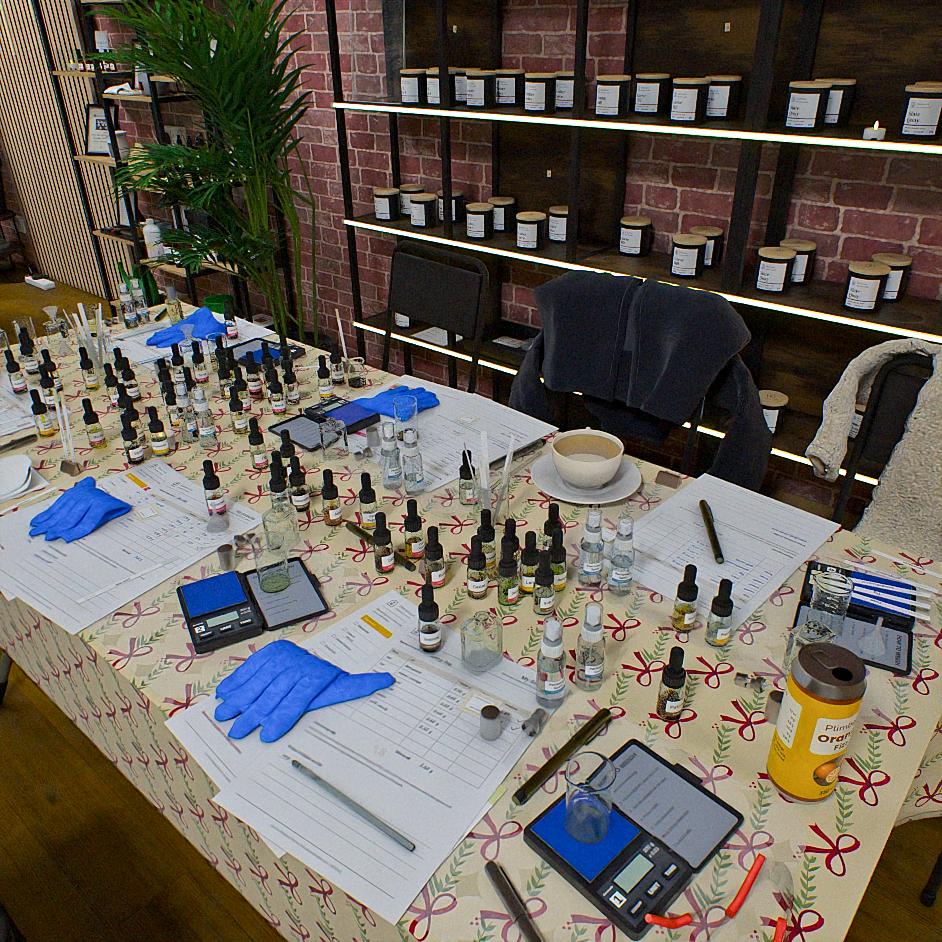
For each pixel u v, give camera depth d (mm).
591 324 1836
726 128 1714
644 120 1868
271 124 2506
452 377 2544
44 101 4059
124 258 4151
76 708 1077
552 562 940
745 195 1718
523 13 2171
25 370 1611
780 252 1797
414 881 640
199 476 1224
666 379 1704
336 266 3106
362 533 1062
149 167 2430
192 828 924
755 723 782
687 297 1688
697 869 639
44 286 4641
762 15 1560
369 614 930
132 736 937
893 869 1433
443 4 2031
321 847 667
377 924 651
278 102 2511
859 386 1517
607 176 2173
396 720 787
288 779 727
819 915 614
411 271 2189
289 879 759
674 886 620
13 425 1383
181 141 3135
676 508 1122
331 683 819
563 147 2226
